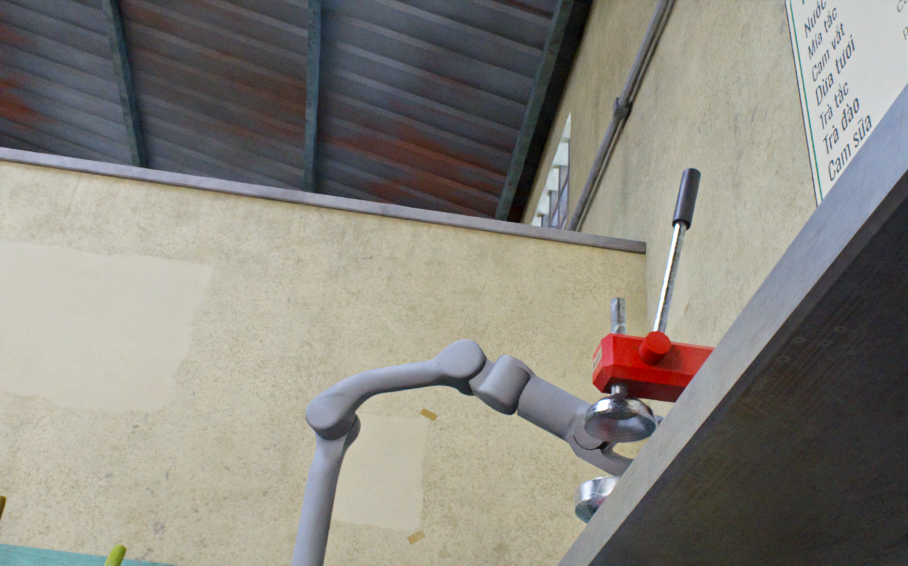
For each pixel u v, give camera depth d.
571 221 3.923
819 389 0.487
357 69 5.257
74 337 2.541
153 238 2.733
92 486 2.340
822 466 0.557
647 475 0.620
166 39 5.568
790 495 0.593
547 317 2.761
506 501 2.454
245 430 2.465
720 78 2.458
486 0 4.656
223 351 2.575
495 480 2.480
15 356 2.492
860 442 0.529
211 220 2.790
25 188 2.767
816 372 0.474
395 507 2.408
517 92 5.014
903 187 0.364
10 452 2.358
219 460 2.415
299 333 2.632
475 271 2.813
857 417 0.507
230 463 2.414
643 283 2.867
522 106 5.106
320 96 5.515
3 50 6.128
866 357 0.459
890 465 0.549
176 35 5.550
